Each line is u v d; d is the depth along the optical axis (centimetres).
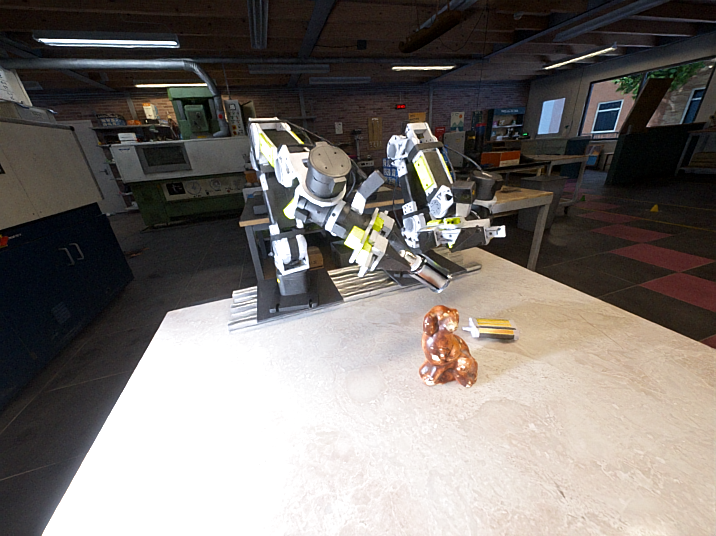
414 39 322.3
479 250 103.2
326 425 42.7
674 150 560.6
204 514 33.2
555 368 49.6
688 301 176.9
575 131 791.2
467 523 30.6
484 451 37.5
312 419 43.8
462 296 74.3
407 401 45.6
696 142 572.8
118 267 243.4
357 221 42.8
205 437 42.4
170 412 47.1
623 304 179.1
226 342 63.6
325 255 233.0
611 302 182.1
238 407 47.0
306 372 53.2
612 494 32.0
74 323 183.4
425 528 30.5
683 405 41.4
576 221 345.2
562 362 50.7
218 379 53.2
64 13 318.4
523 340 56.8
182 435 43.0
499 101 880.5
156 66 394.8
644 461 34.9
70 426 125.6
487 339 57.9
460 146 325.2
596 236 293.1
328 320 68.7
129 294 248.2
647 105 490.5
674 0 422.7
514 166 313.1
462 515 31.3
